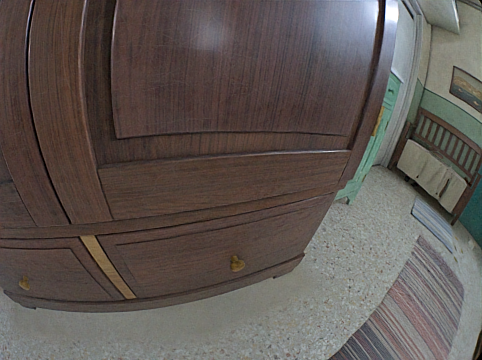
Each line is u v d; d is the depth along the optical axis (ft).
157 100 0.507
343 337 1.302
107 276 0.968
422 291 1.532
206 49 0.471
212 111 0.598
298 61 0.592
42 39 0.212
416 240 2.572
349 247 2.472
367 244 2.526
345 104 0.805
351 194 3.163
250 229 1.143
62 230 0.612
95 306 1.061
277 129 0.740
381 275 1.980
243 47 0.503
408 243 2.514
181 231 0.935
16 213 0.412
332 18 0.508
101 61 0.376
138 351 1.055
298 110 0.724
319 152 0.912
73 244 0.700
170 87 0.500
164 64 0.453
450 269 1.688
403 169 5.043
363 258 2.280
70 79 0.338
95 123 0.470
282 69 0.593
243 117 0.653
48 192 0.467
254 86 0.598
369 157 2.707
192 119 0.587
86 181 0.527
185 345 1.233
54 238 0.637
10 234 0.448
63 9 0.196
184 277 1.210
